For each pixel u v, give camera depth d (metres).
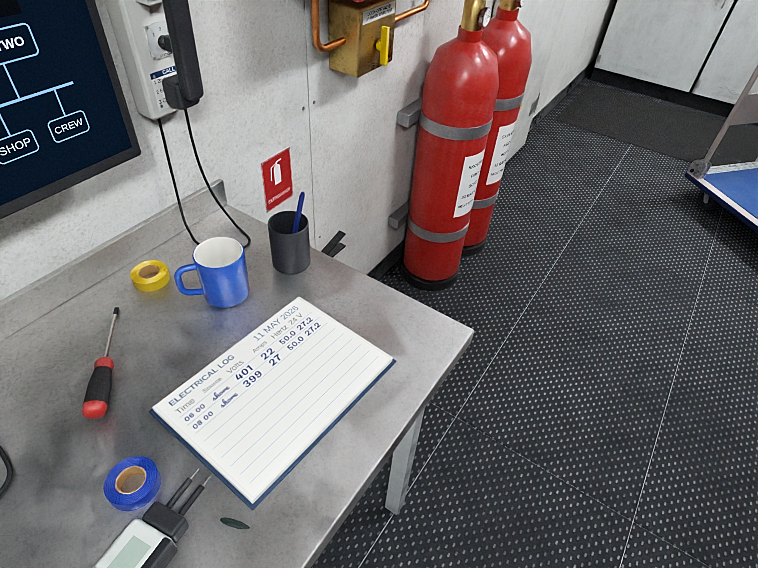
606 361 1.837
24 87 0.596
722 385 1.788
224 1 0.905
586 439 1.601
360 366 0.787
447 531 1.373
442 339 0.853
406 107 1.640
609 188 2.704
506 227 2.396
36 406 0.719
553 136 3.105
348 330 0.839
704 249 2.360
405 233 2.129
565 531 1.391
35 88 0.606
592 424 1.642
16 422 0.699
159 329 0.834
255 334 0.821
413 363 0.813
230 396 0.735
